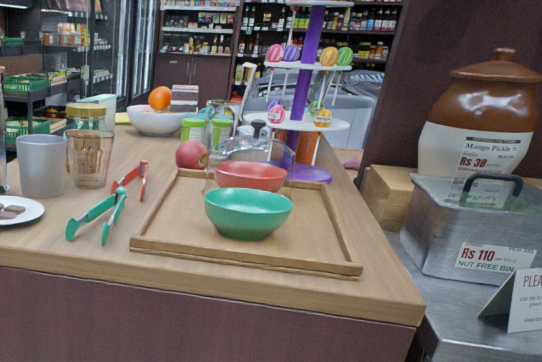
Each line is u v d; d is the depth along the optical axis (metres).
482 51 0.925
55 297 0.686
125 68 5.381
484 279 0.706
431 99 0.977
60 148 0.835
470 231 0.682
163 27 7.099
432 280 0.718
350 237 0.685
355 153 1.537
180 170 0.986
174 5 7.010
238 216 0.663
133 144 1.285
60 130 3.982
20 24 4.299
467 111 0.821
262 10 6.914
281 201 0.722
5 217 0.735
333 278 0.613
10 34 4.355
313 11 0.908
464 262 0.700
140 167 0.994
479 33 0.915
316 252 0.669
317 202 0.869
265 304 0.613
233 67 6.945
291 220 0.780
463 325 0.607
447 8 0.912
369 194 1.002
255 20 6.985
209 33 7.196
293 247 0.682
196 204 0.837
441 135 0.858
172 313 0.650
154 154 1.191
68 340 0.711
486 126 0.812
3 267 0.687
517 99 0.799
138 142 1.310
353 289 0.589
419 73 0.964
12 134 3.597
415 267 0.757
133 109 1.438
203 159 1.007
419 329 0.639
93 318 0.684
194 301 0.635
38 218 0.770
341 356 0.615
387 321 0.583
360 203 0.894
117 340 0.689
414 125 1.003
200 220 0.767
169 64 7.125
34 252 0.664
